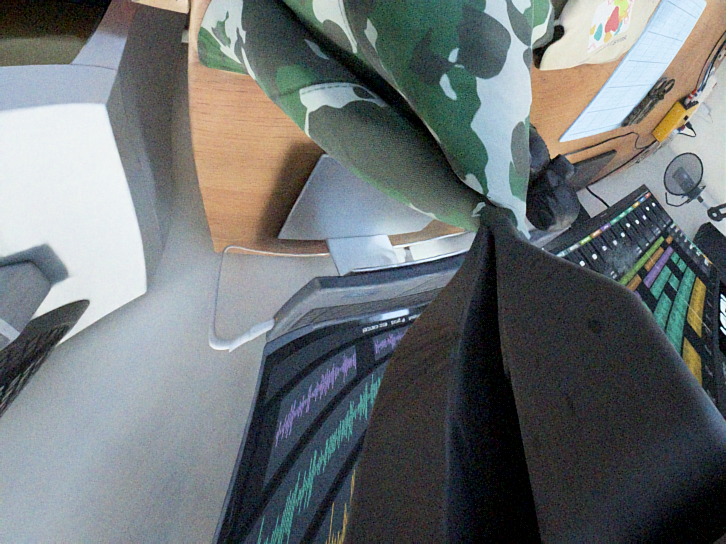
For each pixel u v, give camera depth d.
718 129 1.131
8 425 0.270
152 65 0.343
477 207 0.098
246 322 0.320
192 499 0.265
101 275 0.246
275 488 0.218
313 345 0.255
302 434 0.229
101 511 0.259
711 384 0.377
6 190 0.160
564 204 0.189
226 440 0.277
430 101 0.105
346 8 0.130
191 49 0.194
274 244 0.385
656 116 0.767
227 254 0.380
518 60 0.131
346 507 0.230
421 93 0.106
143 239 0.248
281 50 0.137
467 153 0.099
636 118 0.605
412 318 0.331
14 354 0.250
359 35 0.129
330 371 0.251
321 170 0.302
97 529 0.256
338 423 0.240
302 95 0.127
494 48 0.123
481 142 0.101
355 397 0.251
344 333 0.276
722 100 1.154
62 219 0.189
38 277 0.204
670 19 0.446
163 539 0.258
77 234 0.203
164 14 0.423
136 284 0.282
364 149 0.116
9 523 0.256
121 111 0.187
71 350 0.286
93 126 0.157
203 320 0.309
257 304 0.338
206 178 0.261
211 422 0.279
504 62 0.124
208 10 0.174
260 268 0.390
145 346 0.291
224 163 0.259
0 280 0.187
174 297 0.314
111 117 0.165
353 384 0.254
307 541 0.220
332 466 0.232
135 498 0.261
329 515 0.226
